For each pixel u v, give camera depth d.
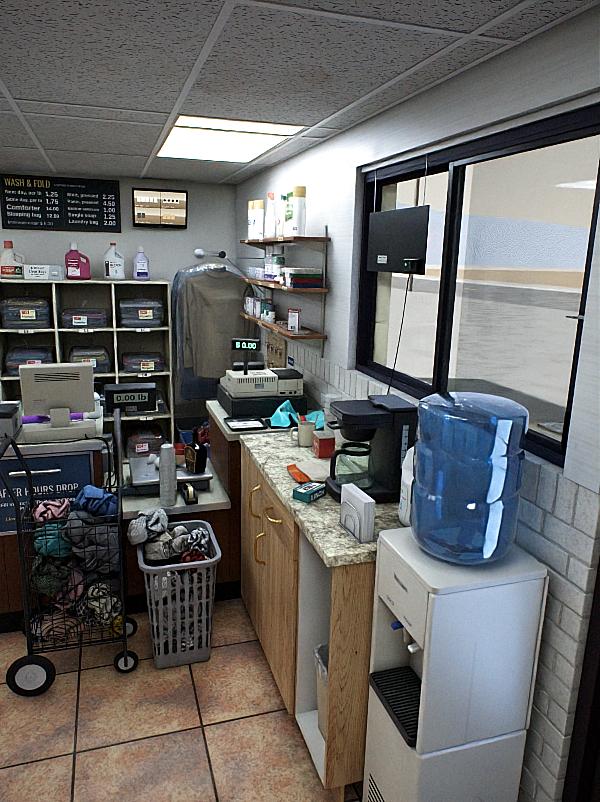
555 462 1.558
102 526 2.391
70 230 4.600
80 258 4.419
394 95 2.099
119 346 4.913
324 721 2.008
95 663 2.556
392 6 1.353
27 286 4.606
